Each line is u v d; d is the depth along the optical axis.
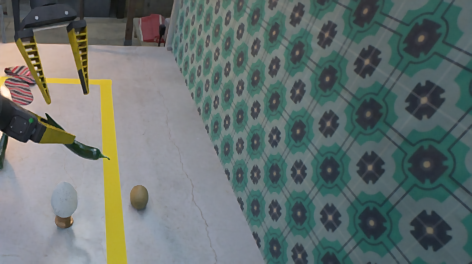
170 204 0.738
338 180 0.455
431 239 0.332
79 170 0.827
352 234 0.428
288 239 0.558
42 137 0.512
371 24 0.413
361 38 0.427
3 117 0.480
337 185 0.457
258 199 0.657
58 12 0.573
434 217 0.330
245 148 0.719
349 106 0.442
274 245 0.597
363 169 0.416
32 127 0.494
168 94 1.112
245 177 0.713
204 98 0.978
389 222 0.378
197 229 0.685
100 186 0.783
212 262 0.627
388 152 0.383
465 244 0.303
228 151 0.802
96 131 0.953
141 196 0.699
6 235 0.679
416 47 0.356
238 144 0.752
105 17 4.484
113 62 1.309
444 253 0.320
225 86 0.835
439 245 0.325
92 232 0.682
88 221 0.704
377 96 0.400
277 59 0.613
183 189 0.773
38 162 0.852
